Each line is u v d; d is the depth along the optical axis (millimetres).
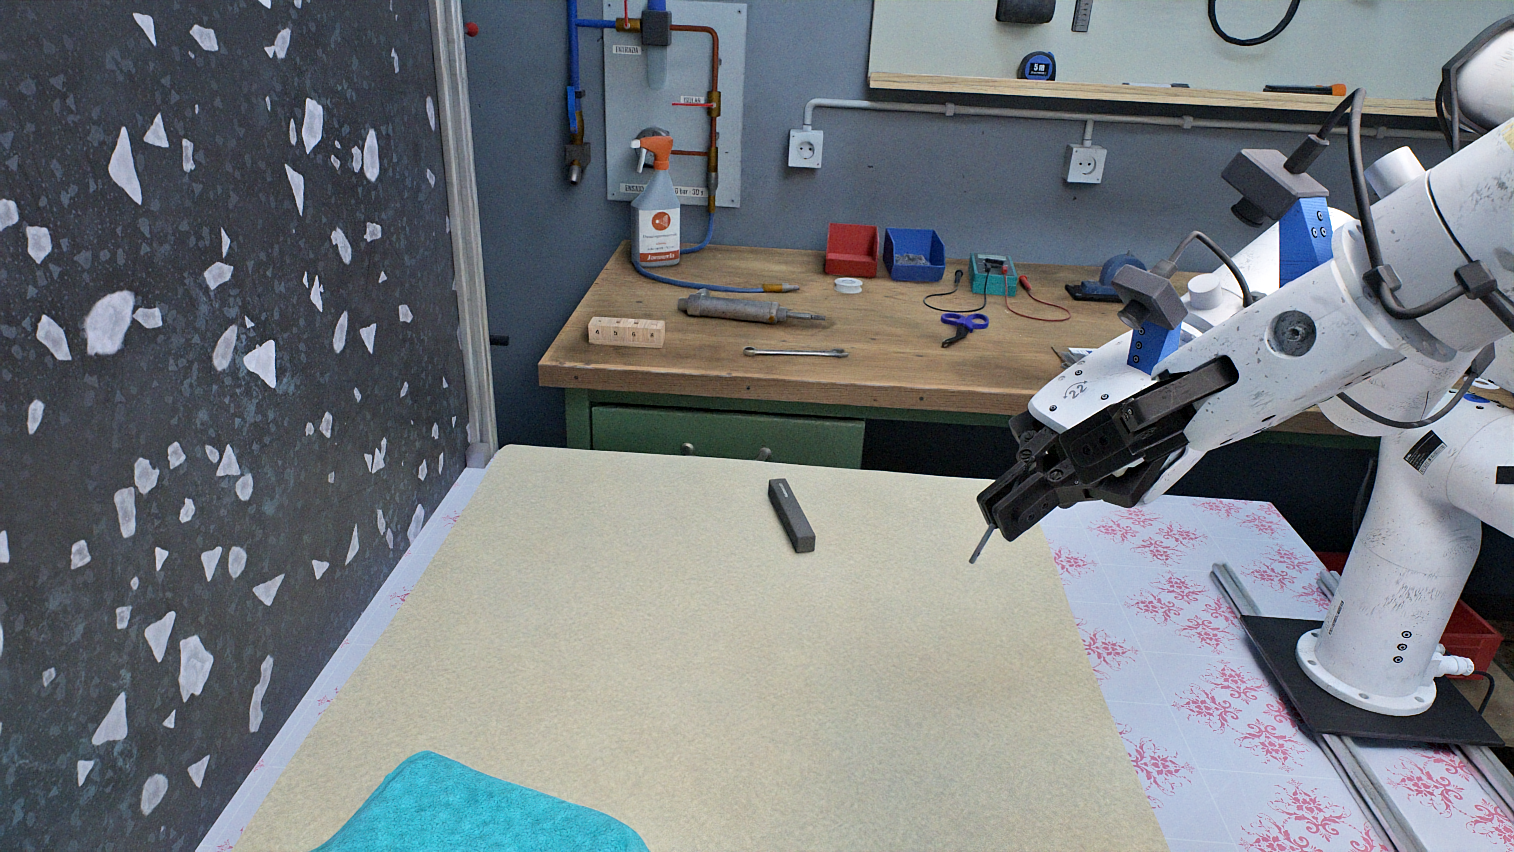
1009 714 937
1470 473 808
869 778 854
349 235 951
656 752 871
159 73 657
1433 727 913
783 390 1459
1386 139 1998
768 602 1085
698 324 1653
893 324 1698
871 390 1452
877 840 794
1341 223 617
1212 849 804
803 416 1632
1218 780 875
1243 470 2352
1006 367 1534
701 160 2079
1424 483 856
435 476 1229
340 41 907
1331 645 960
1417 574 877
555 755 862
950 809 827
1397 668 919
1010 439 2348
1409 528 872
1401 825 812
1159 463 588
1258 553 1231
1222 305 608
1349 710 930
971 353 1584
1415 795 869
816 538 1211
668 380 1462
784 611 1071
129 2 624
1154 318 589
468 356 1300
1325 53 1914
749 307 1658
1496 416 815
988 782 856
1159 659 1028
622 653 994
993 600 1107
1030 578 1152
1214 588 1155
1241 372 430
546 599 1071
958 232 2131
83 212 596
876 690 960
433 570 1112
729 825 801
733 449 1543
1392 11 1874
